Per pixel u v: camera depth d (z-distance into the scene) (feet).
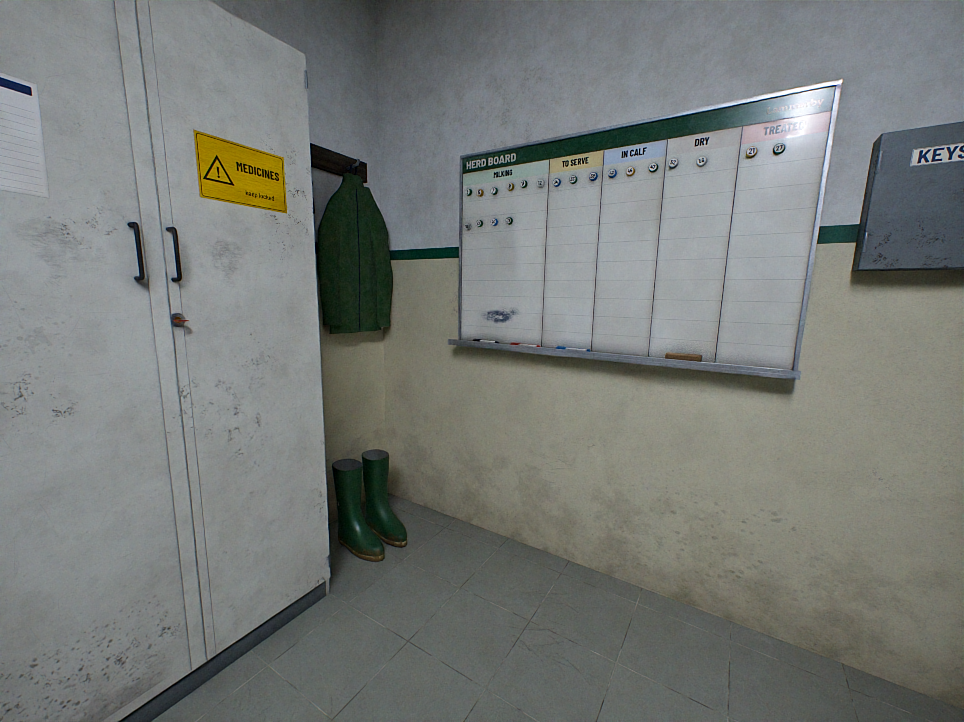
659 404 4.935
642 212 4.717
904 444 3.835
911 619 3.976
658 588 5.236
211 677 4.013
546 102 5.187
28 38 2.593
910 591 3.952
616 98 4.751
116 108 2.967
